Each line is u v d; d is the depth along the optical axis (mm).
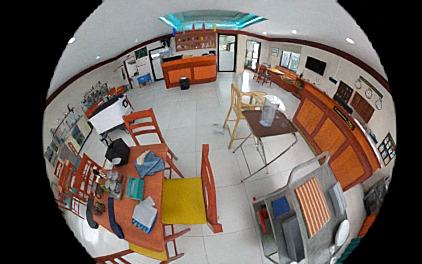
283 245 338
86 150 1246
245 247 617
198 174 1286
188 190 729
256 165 1379
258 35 3643
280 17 1020
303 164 392
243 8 1055
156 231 288
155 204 397
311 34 1083
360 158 392
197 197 696
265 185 1161
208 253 571
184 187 744
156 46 3313
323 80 1950
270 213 562
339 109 772
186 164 1383
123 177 452
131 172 505
